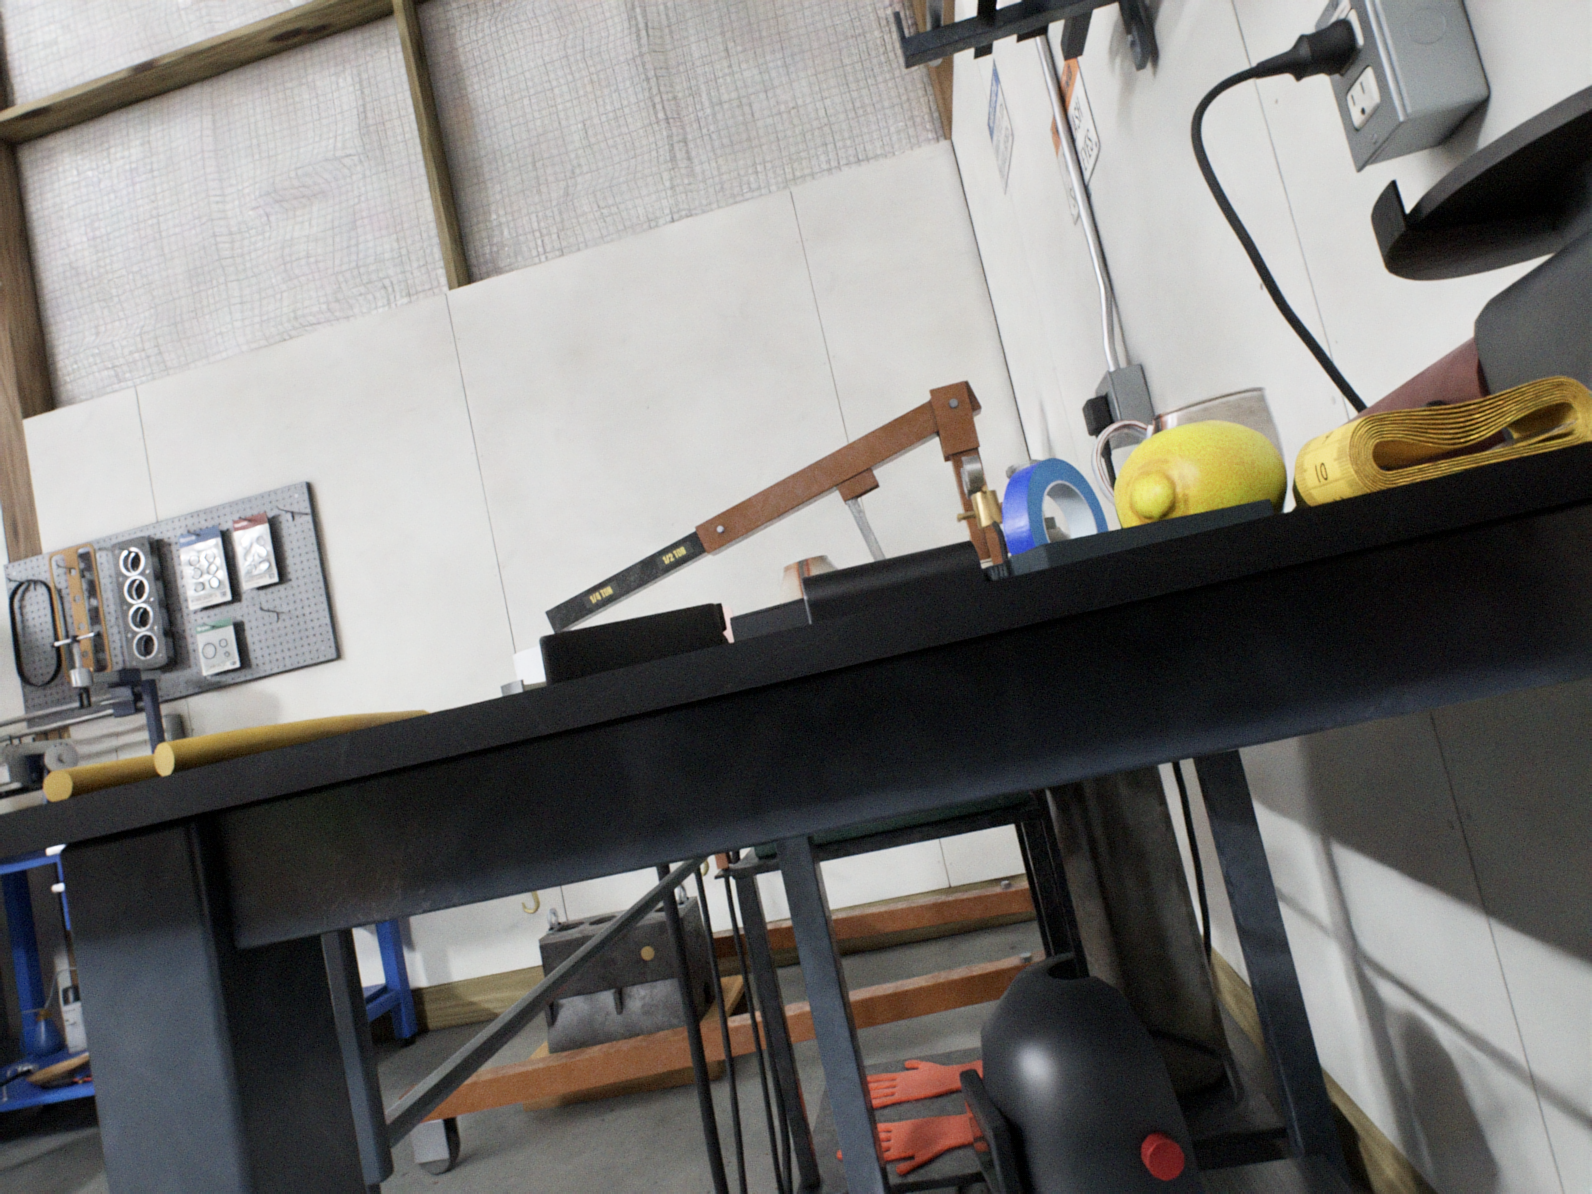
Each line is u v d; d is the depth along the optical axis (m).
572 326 2.947
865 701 0.226
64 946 3.109
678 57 3.067
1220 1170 1.007
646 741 0.234
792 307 2.840
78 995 2.879
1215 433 0.426
